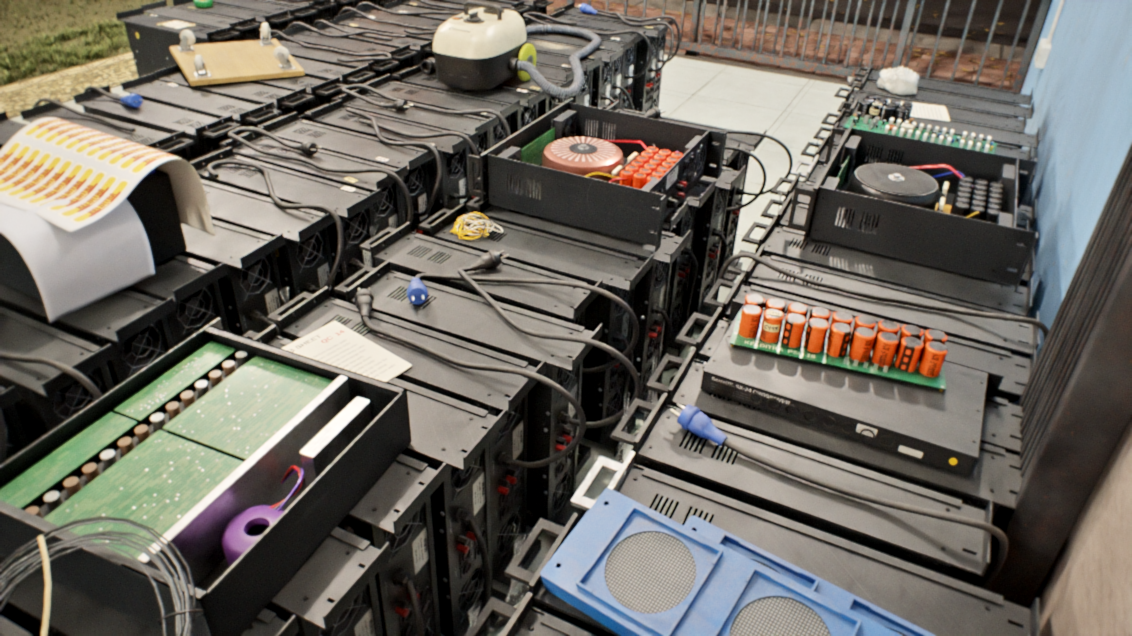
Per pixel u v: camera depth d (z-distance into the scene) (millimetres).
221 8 3651
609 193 1860
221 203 1997
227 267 1761
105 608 1022
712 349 1550
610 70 3304
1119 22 2080
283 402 1231
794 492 1239
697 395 1430
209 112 2521
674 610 981
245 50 2974
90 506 1043
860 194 1985
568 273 1775
